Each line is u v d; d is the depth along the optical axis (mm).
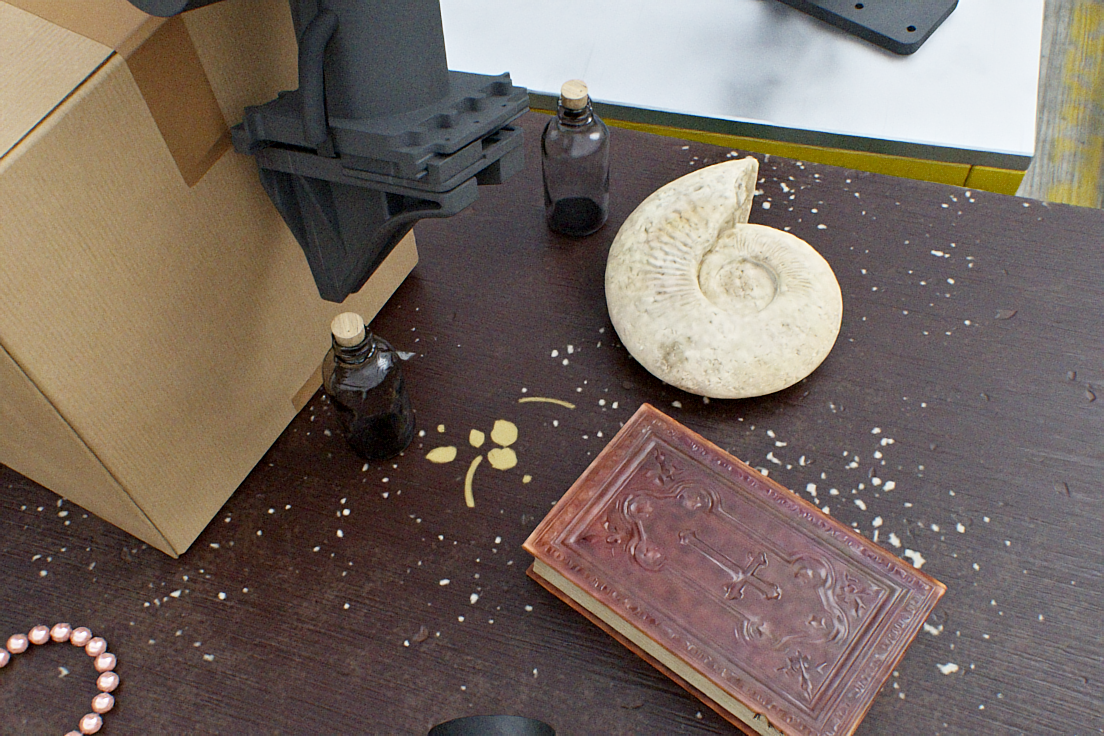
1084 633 555
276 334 578
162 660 564
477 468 614
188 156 468
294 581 583
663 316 616
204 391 545
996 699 539
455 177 438
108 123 424
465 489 607
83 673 563
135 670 562
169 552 583
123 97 425
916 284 667
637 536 550
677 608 530
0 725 551
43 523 607
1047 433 612
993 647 552
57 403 462
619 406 631
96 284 452
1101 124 1810
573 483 607
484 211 710
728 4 824
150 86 434
